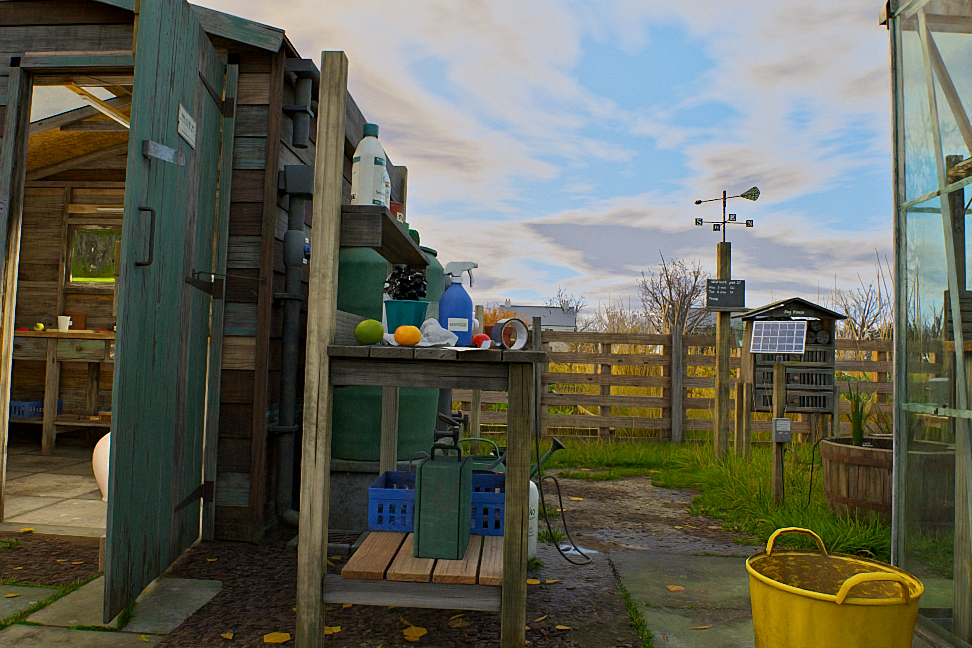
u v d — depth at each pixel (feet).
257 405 9.005
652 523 10.859
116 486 6.071
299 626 5.034
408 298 6.377
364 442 9.624
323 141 5.238
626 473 15.449
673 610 7.008
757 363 15.466
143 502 6.782
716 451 15.049
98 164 17.460
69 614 6.280
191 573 7.653
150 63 6.478
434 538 5.439
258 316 9.072
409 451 9.840
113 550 6.030
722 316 15.139
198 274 8.261
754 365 15.511
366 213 5.379
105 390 17.098
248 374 9.091
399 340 5.210
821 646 4.716
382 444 8.312
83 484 12.208
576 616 6.799
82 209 17.238
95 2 9.482
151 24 6.441
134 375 6.440
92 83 12.227
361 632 6.231
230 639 5.946
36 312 17.312
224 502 8.986
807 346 15.443
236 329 9.113
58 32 9.479
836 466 10.090
